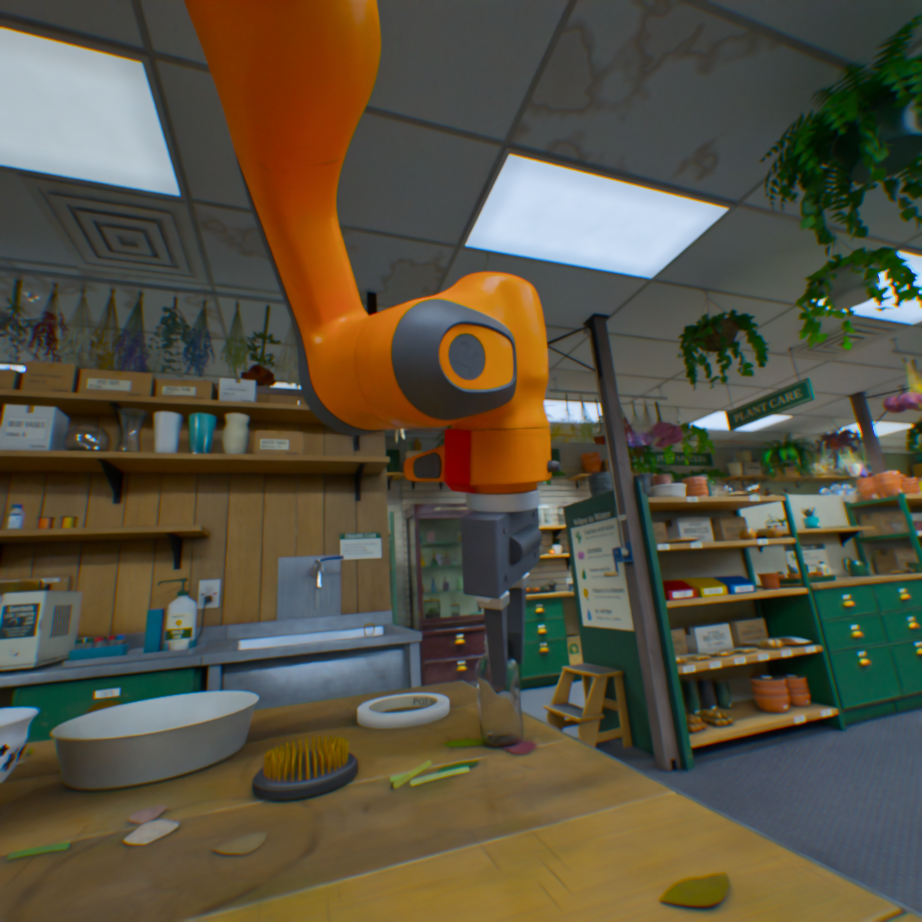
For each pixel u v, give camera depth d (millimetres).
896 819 1898
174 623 1656
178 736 405
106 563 2010
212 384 2166
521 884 231
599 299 3017
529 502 409
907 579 3438
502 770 372
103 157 1820
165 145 1790
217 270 2500
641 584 2757
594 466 5870
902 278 2172
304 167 335
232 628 2074
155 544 2085
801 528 3838
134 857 282
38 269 2399
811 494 7375
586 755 390
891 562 3854
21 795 392
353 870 253
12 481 1979
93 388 2006
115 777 387
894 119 1518
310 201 362
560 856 252
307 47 266
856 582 3263
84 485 2056
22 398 1922
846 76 1502
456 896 226
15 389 1929
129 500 2097
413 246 2428
